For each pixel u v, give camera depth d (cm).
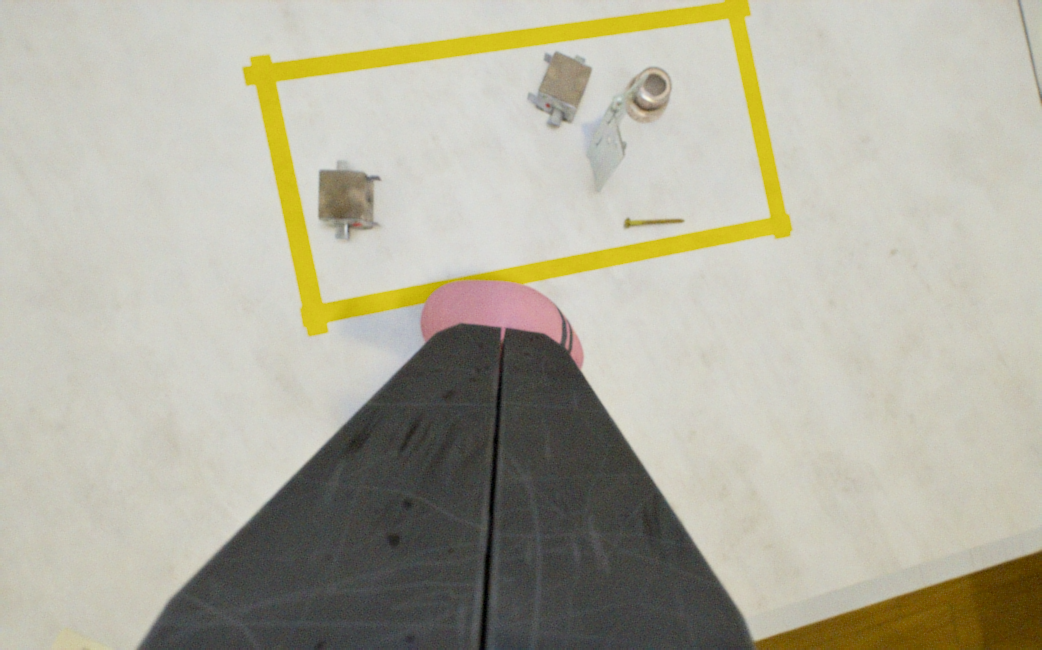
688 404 42.3
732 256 43.3
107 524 36.5
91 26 37.6
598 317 41.6
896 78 46.0
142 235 37.5
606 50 42.6
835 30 45.4
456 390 7.1
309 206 39.1
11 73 36.8
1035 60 47.6
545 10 42.0
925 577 44.8
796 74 44.7
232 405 37.8
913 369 45.1
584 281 41.6
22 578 35.6
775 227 43.9
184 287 37.7
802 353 43.8
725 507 42.4
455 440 6.2
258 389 38.1
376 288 39.5
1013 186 47.1
